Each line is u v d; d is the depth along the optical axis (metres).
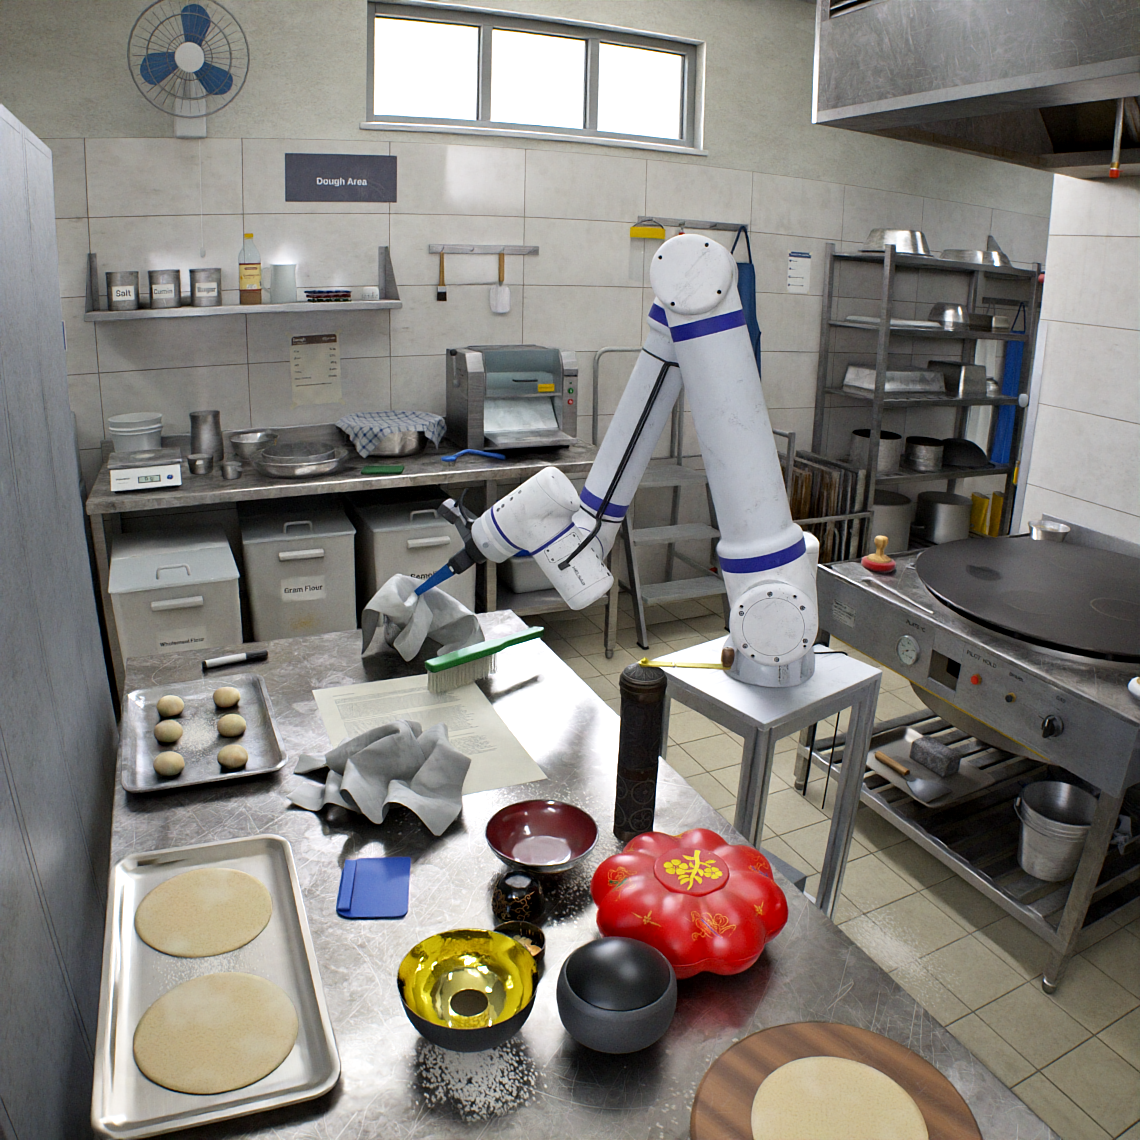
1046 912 1.885
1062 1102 1.547
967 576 2.340
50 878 0.908
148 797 1.220
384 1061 0.802
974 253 4.350
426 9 3.363
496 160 3.601
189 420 3.398
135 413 3.248
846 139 4.265
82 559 1.513
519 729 1.478
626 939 0.853
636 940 0.858
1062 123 2.453
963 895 2.204
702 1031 0.850
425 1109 0.749
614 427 1.681
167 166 3.090
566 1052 0.823
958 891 2.221
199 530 3.077
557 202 3.763
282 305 3.164
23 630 0.963
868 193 4.411
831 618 2.498
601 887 0.981
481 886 1.079
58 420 1.365
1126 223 2.523
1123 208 2.524
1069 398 2.820
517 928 0.986
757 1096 0.730
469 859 1.133
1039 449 2.965
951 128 2.363
